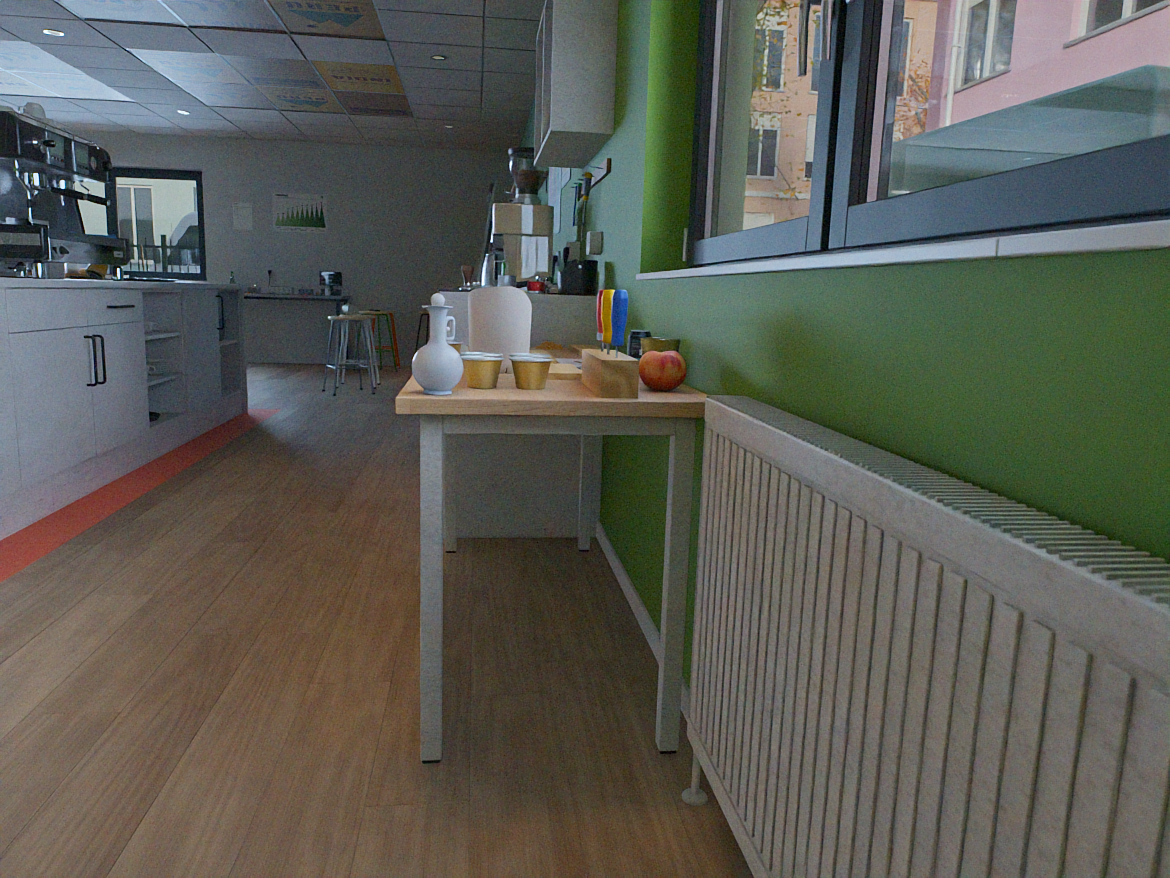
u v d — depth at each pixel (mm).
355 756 1627
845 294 1070
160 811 1440
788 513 1002
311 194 9464
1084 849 508
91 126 8831
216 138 9250
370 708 1814
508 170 9691
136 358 3965
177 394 4684
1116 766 484
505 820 1444
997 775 594
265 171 9370
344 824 1420
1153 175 739
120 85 6929
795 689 971
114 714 1756
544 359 1644
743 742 1159
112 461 3781
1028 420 714
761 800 1074
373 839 1384
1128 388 605
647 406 1498
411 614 2344
